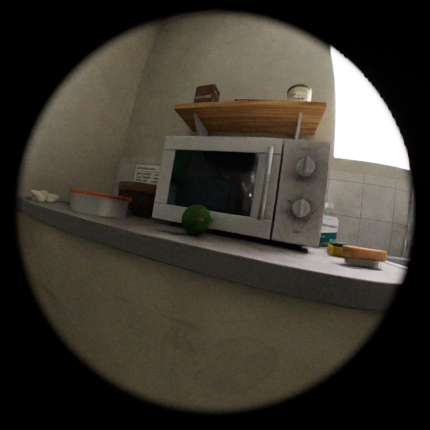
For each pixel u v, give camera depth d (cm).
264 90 85.9
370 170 69.2
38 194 50.2
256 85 87.4
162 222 59.9
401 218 62.8
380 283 19.0
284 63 83.5
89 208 45.0
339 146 83.1
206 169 49.1
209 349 27.4
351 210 70.0
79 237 38.4
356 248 28.6
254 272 23.9
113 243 31.7
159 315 30.6
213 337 27.4
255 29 89.8
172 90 103.1
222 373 26.4
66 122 74.1
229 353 26.4
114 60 89.3
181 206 49.9
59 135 72.3
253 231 43.3
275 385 23.8
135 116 110.4
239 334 26.2
